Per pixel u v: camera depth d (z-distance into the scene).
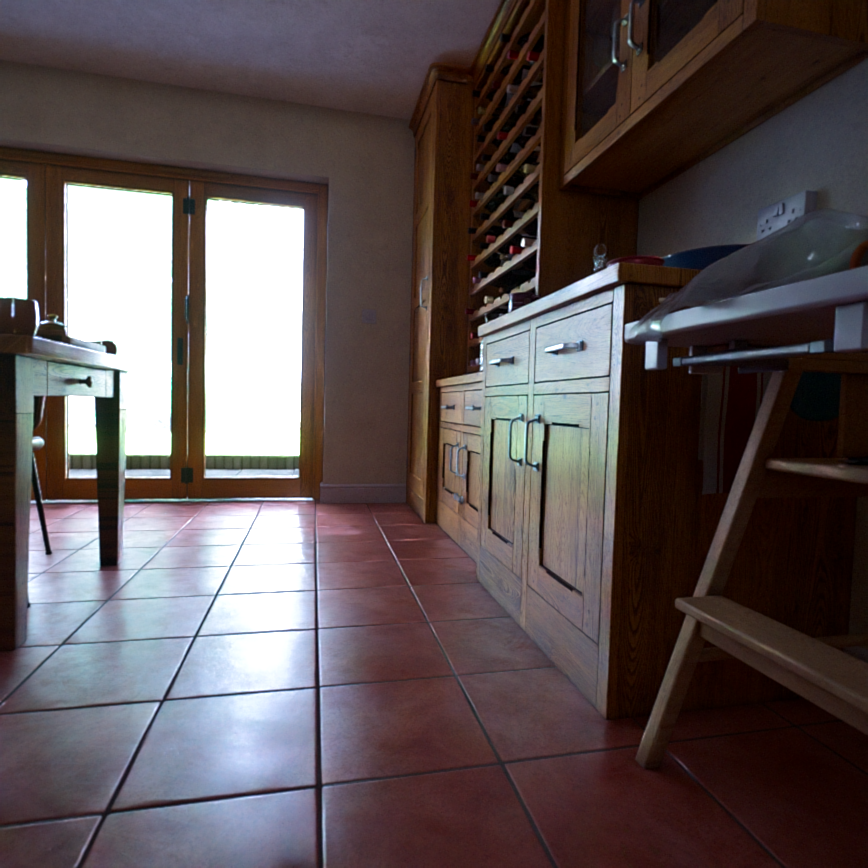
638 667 1.099
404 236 3.387
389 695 1.161
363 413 3.386
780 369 0.802
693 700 1.132
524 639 1.462
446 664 1.308
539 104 2.006
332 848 0.758
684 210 1.785
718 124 1.513
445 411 2.709
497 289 2.857
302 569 2.017
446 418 2.686
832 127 1.276
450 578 1.961
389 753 0.969
